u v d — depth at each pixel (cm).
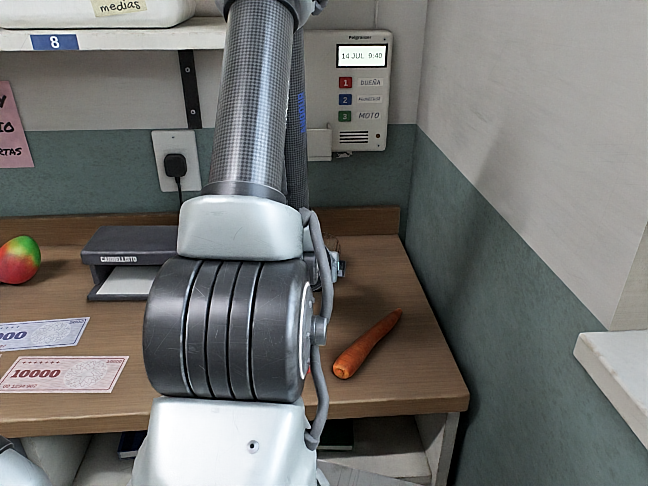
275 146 25.8
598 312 37.5
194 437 22.5
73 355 66.2
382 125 84.8
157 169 88.7
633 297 35.0
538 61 45.1
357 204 95.8
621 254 34.6
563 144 41.5
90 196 91.0
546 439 46.0
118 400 59.1
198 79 82.5
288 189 43.9
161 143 86.3
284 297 22.2
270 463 21.8
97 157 87.6
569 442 42.1
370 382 61.8
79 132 85.2
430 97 79.4
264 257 23.8
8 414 57.2
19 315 74.1
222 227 23.3
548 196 44.2
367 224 96.1
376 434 78.9
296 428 23.1
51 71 80.2
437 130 76.3
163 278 23.0
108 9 55.4
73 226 91.7
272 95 26.1
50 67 79.9
